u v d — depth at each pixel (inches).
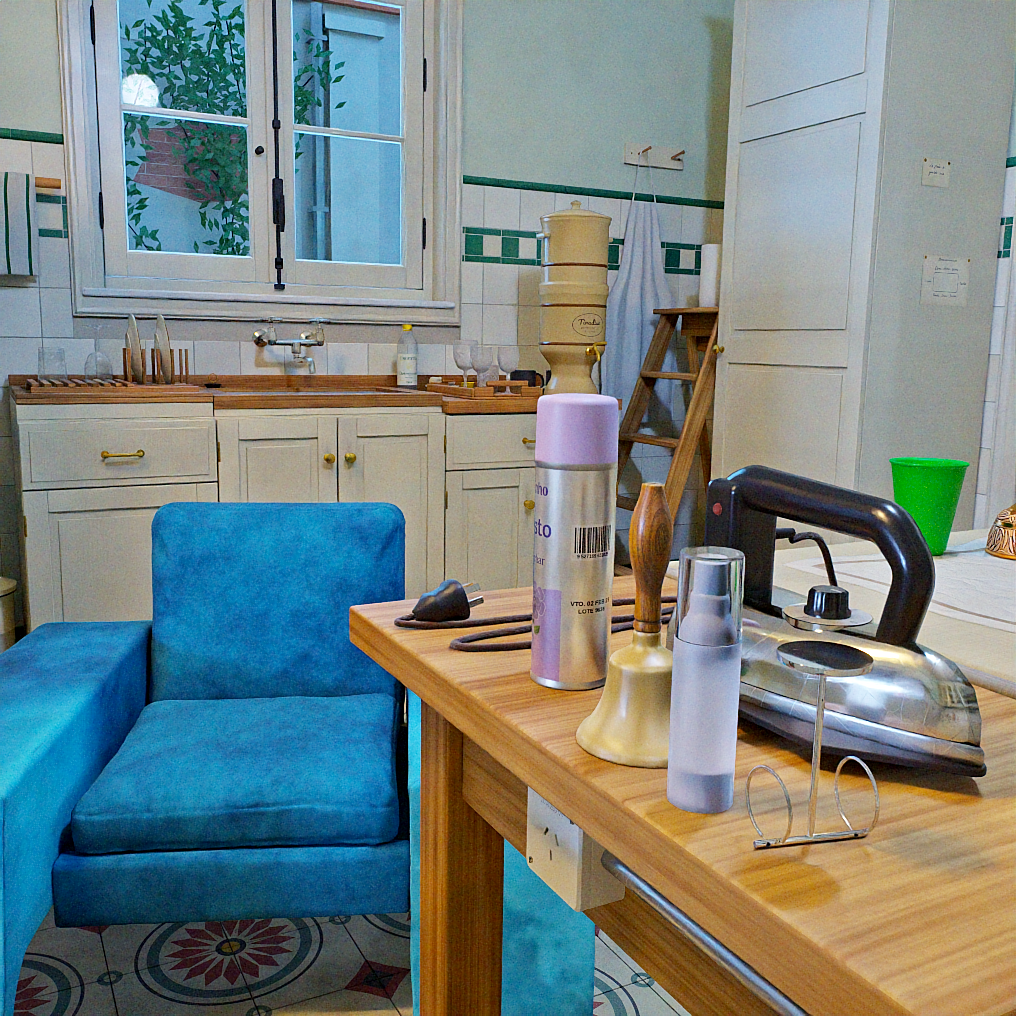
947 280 121.02
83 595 106.91
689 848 19.20
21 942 53.20
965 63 117.07
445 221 143.17
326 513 79.30
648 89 155.28
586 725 24.23
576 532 27.02
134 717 75.98
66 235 120.71
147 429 107.12
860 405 117.66
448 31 138.68
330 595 78.06
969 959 15.83
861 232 115.73
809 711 23.84
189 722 69.51
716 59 160.23
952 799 21.46
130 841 58.68
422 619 33.53
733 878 18.13
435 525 124.78
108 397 106.00
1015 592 38.28
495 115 144.22
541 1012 53.74
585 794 22.32
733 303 136.37
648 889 23.63
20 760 54.31
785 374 128.11
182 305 127.81
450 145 141.20
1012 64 120.69
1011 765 23.28
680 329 164.58
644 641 23.63
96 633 77.91
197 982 65.99
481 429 125.55
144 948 69.55
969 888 17.92
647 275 157.26
